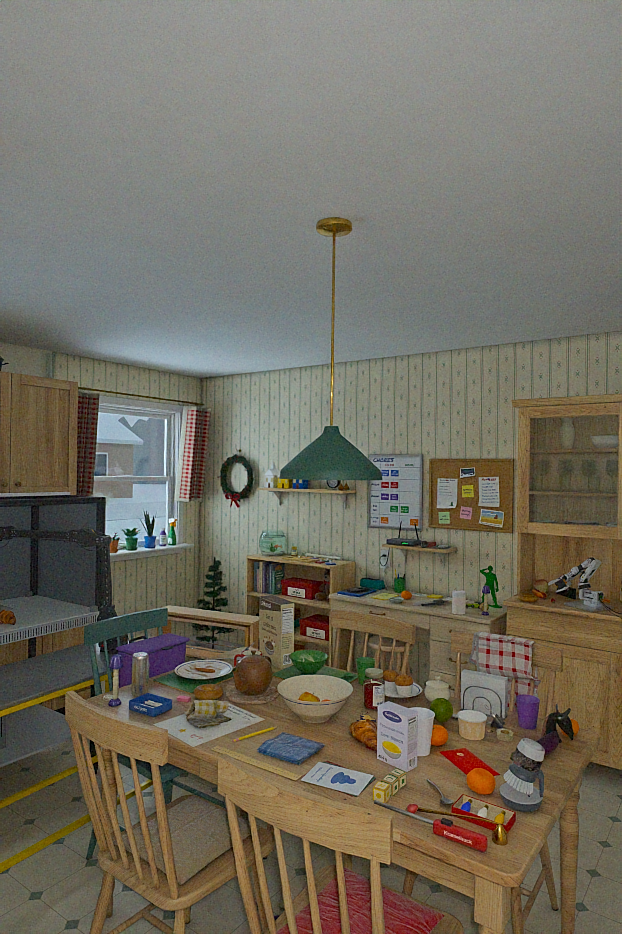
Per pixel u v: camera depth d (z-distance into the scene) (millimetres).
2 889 2211
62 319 3299
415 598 3895
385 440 4249
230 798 1299
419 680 4078
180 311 3097
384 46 1148
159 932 2017
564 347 3548
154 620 2705
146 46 1157
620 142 1467
